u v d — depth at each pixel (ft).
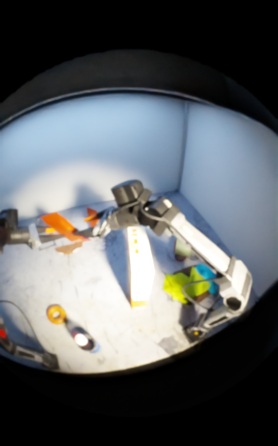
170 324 2.141
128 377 3.205
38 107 2.211
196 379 2.857
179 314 2.250
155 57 1.644
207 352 3.613
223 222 3.169
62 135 2.820
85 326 2.101
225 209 3.023
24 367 2.573
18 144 2.489
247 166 2.103
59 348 1.764
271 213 1.833
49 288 2.515
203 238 1.121
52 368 1.328
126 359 1.747
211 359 3.366
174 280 2.580
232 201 2.763
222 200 3.052
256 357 2.514
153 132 3.362
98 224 1.416
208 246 1.091
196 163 3.563
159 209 1.100
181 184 4.501
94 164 3.551
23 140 2.488
